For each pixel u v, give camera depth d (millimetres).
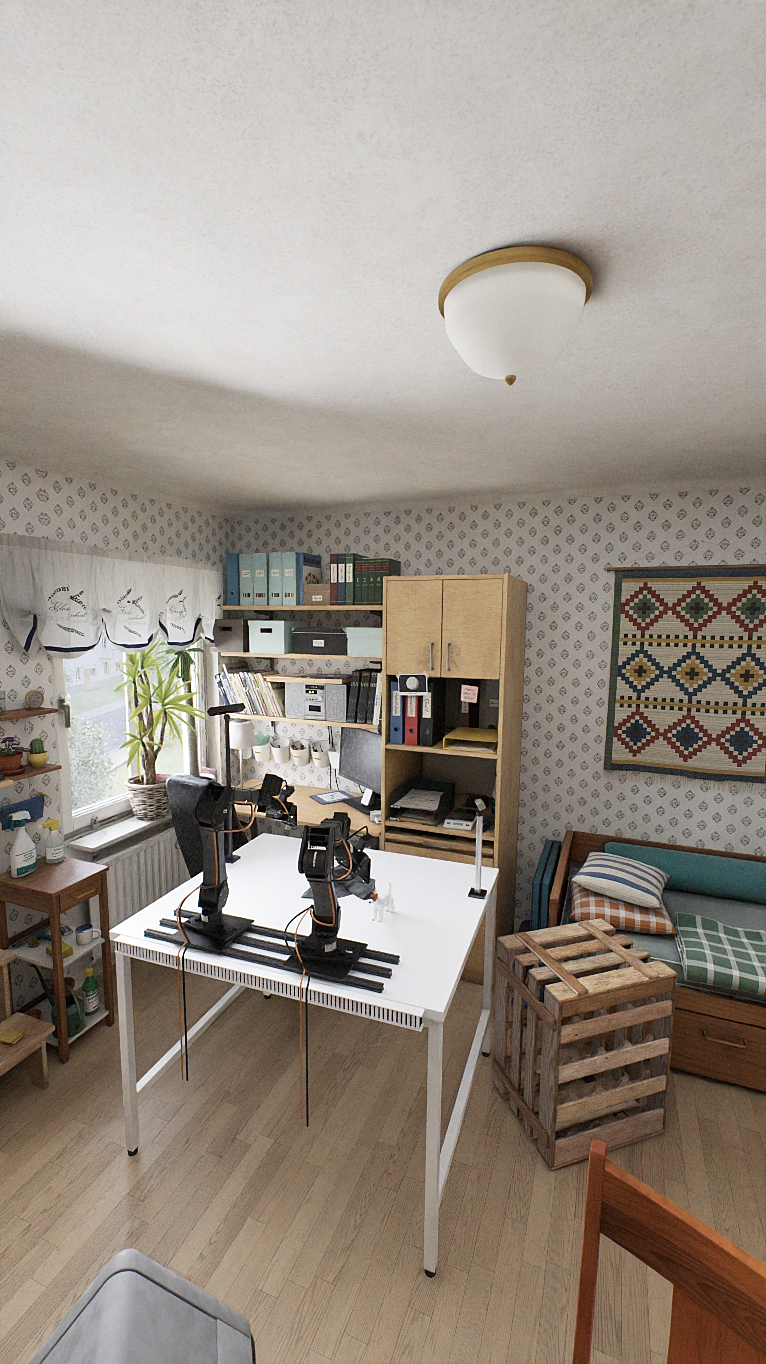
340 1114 2152
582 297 1164
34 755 2477
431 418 2006
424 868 2367
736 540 2805
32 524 2520
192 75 745
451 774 3470
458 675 2750
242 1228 1747
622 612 3015
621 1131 2007
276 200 966
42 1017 2543
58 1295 1571
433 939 1842
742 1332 758
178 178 920
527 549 3170
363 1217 1782
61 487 2640
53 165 895
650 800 3082
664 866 2874
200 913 1920
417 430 2134
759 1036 2219
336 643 3357
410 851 2947
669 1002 2004
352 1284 1602
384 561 3211
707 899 2826
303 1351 1455
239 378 1684
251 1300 1563
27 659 2533
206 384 1729
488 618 2667
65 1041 2382
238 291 1236
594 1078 2316
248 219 1013
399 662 2853
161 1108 2172
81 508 2743
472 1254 1681
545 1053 1932
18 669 2497
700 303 1268
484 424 2063
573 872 3129
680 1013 2316
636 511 2951
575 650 3137
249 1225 1756
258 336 1432
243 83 755
